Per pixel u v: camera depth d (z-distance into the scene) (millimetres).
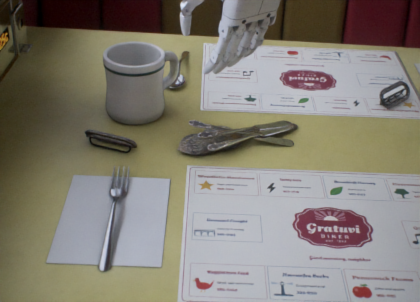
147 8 1654
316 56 1190
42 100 1016
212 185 849
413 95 1078
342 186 858
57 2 1657
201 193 833
